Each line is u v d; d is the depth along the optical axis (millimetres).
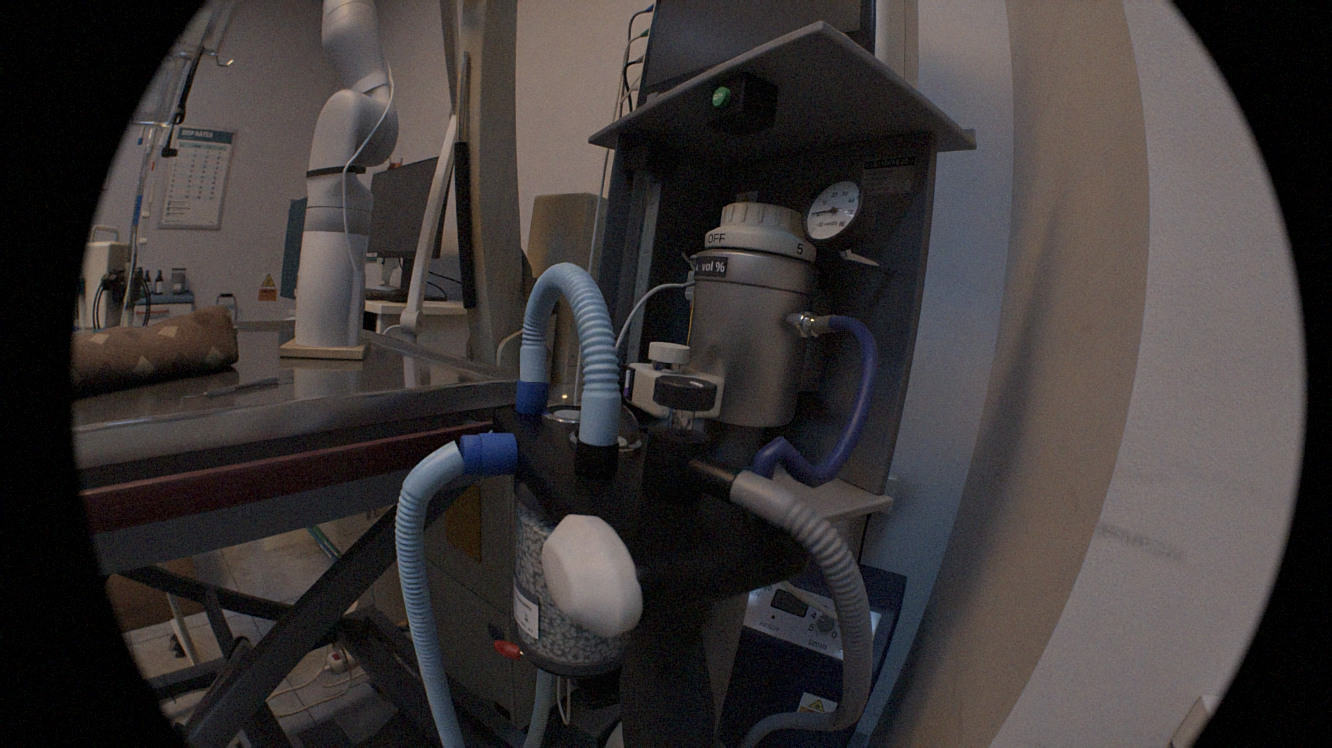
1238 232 150
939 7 818
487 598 811
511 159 751
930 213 380
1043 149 497
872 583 913
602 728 945
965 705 351
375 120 480
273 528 283
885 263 394
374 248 1433
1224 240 157
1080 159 326
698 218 597
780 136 461
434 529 874
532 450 305
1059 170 411
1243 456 159
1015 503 438
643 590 184
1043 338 453
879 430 418
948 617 632
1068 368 341
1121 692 196
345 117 444
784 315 412
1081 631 216
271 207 2273
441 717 327
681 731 233
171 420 202
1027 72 579
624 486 268
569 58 1327
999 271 852
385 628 922
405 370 505
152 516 170
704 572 200
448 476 298
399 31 1889
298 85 2137
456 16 660
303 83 2163
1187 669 169
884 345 416
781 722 415
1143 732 181
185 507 193
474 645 856
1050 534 296
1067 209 380
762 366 416
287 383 368
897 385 404
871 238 426
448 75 761
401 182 1334
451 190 1636
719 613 495
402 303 1162
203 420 225
